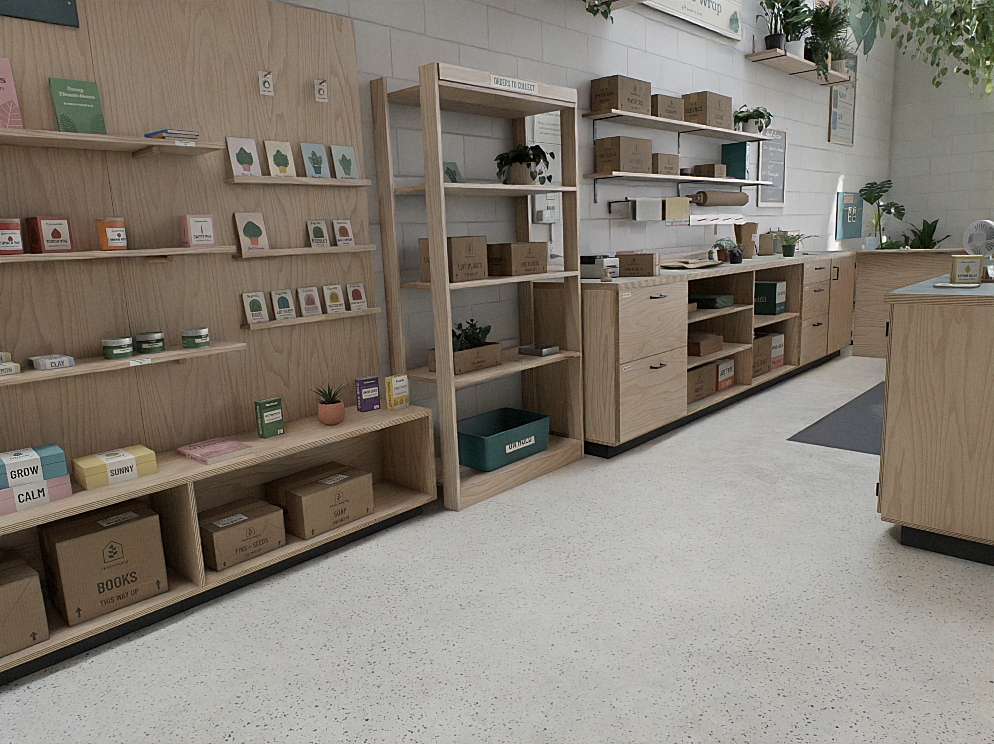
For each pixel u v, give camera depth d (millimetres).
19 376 1942
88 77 2162
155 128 2317
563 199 3434
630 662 1903
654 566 2439
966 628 1994
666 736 1620
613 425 3512
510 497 3136
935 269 5556
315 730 1689
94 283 2229
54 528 2089
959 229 7971
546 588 2319
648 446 3788
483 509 3012
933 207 8107
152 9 2276
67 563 2011
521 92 3013
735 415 4334
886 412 2474
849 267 5843
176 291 2418
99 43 2175
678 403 3925
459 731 1665
